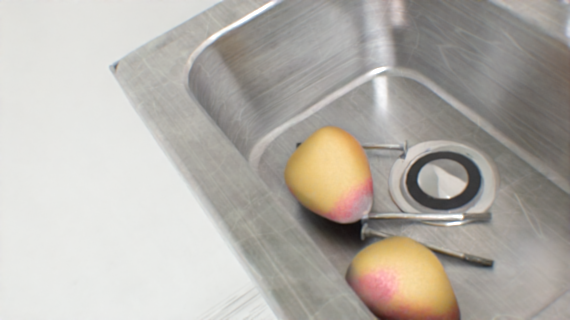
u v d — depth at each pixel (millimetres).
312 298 328
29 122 609
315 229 503
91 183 696
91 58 604
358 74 600
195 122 435
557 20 421
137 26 610
